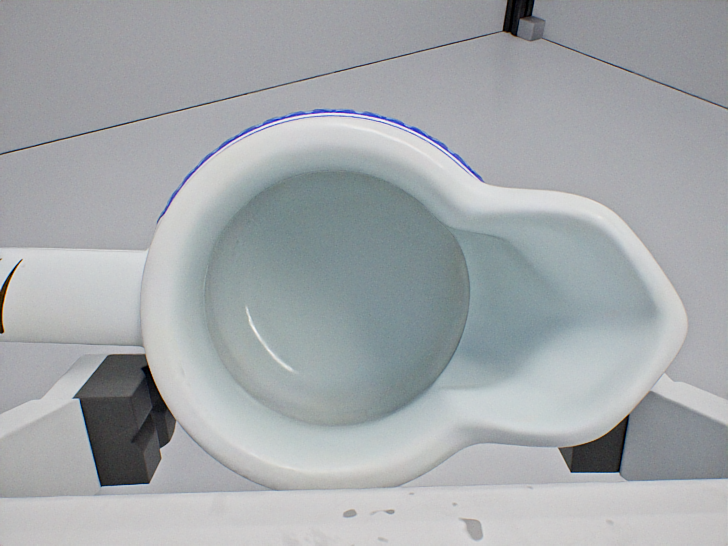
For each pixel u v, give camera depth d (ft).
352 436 0.309
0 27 1.777
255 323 0.486
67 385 0.307
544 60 2.649
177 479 1.055
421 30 2.674
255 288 0.486
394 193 0.478
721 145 2.029
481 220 0.270
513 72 2.538
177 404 0.272
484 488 0.189
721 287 1.457
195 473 1.064
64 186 1.819
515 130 2.115
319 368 0.490
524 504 0.179
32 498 0.192
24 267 0.294
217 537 0.169
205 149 2.003
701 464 0.269
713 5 2.166
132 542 0.168
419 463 0.277
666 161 1.942
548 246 0.273
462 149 2.005
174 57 2.119
